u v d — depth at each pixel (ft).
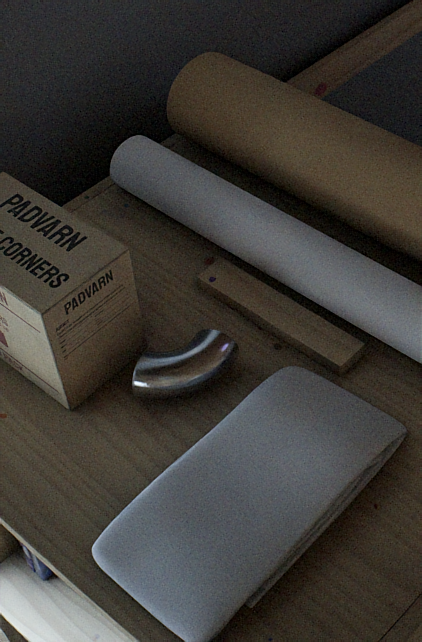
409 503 2.884
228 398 3.198
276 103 3.824
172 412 3.152
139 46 4.379
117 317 3.149
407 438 3.071
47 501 2.879
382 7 5.855
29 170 4.174
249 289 3.502
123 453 3.025
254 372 3.284
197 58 4.068
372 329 3.290
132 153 3.853
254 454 2.898
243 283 3.525
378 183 3.527
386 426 3.009
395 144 3.620
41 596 4.388
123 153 3.867
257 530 2.700
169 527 2.706
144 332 3.312
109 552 2.671
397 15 5.743
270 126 3.780
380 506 2.877
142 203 3.949
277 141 3.754
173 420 3.128
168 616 2.546
